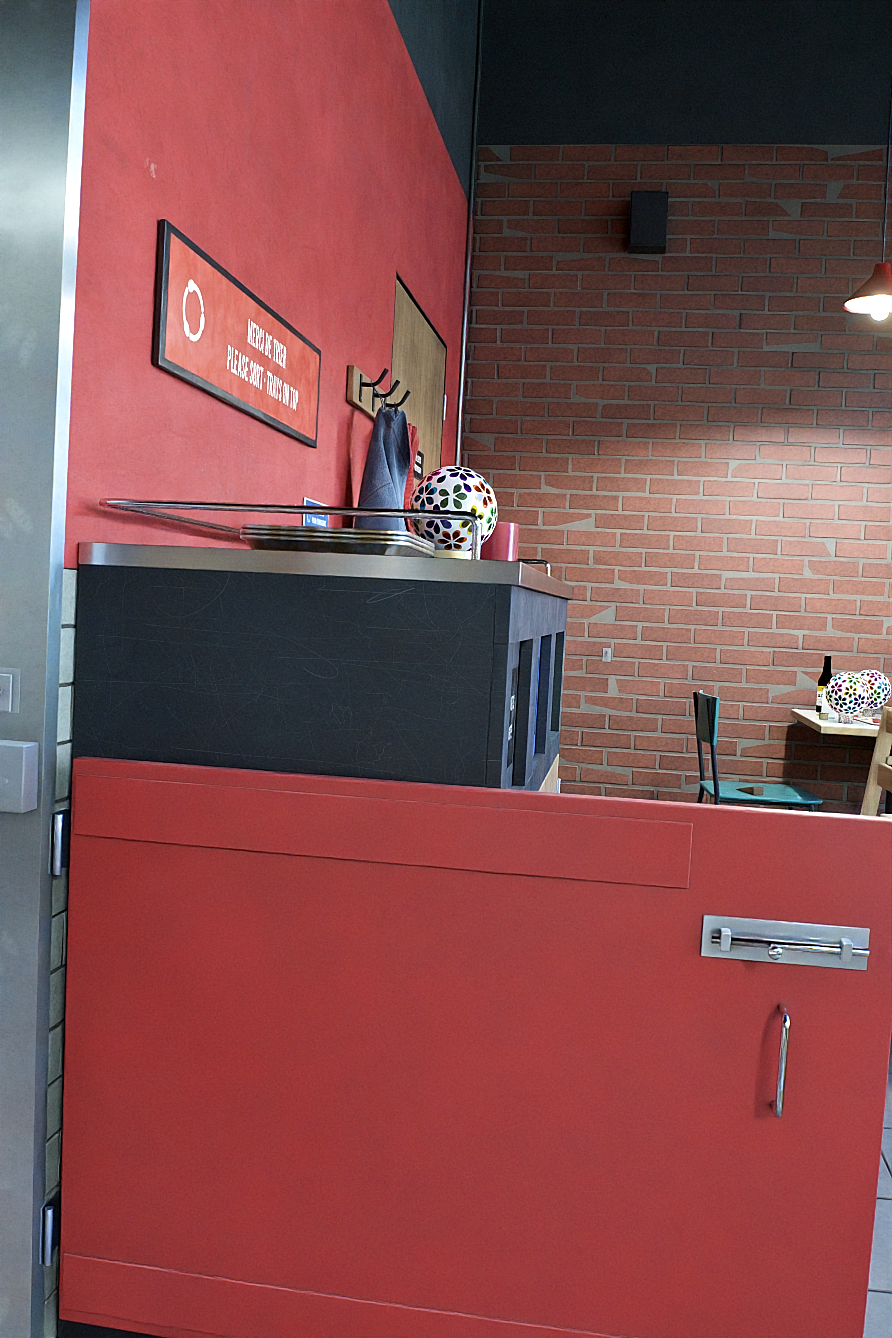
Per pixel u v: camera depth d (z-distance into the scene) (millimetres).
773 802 4157
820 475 4636
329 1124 1483
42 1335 1568
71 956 1531
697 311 4687
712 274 4671
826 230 4594
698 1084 1407
